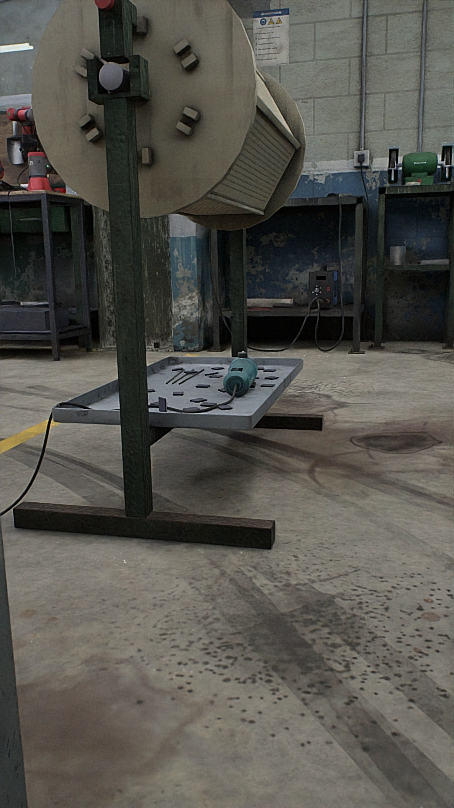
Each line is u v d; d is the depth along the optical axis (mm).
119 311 1138
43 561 1136
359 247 3430
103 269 3844
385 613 949
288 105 1710
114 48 1049
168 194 1187
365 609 961
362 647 868
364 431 1944
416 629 906
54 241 4440
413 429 1956
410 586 1026
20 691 791
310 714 742
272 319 4197
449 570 1075
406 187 3526
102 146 1198
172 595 1012
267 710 750
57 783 650
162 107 1158
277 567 1097
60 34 1174
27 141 3747
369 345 3839
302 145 1722
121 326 1143
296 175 1741
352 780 647
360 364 3163
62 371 3123
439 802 619
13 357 3622
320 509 1347
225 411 1358
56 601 1000
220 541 1183
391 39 3710
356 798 626
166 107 1156
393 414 2147
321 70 3829
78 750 694
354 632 903
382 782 644
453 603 973
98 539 1221
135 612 965
